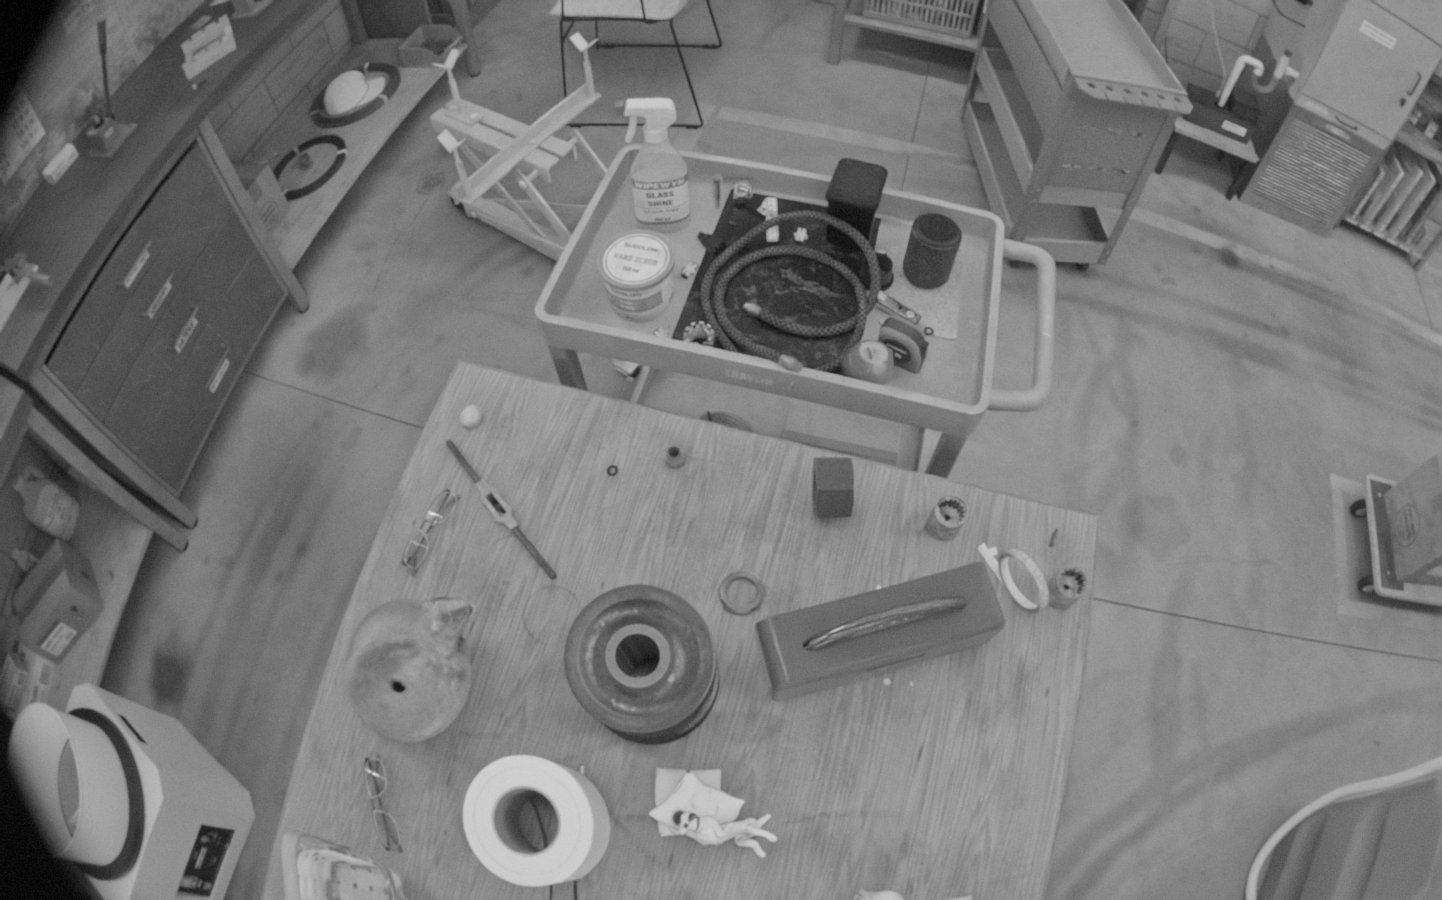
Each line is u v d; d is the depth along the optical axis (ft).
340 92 7.689
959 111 8.996
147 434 4.970
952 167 8.442
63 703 4.178
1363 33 5.873
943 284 4.144
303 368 6.733
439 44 8.358
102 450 4.388
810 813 2.831
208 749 4.820
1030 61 6.281
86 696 3.666
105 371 4.303
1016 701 3.085
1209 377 7.239
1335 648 5.831
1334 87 6.651
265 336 6.904
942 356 3.979
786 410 6.226
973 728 3.024
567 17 7.302
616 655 2.721
